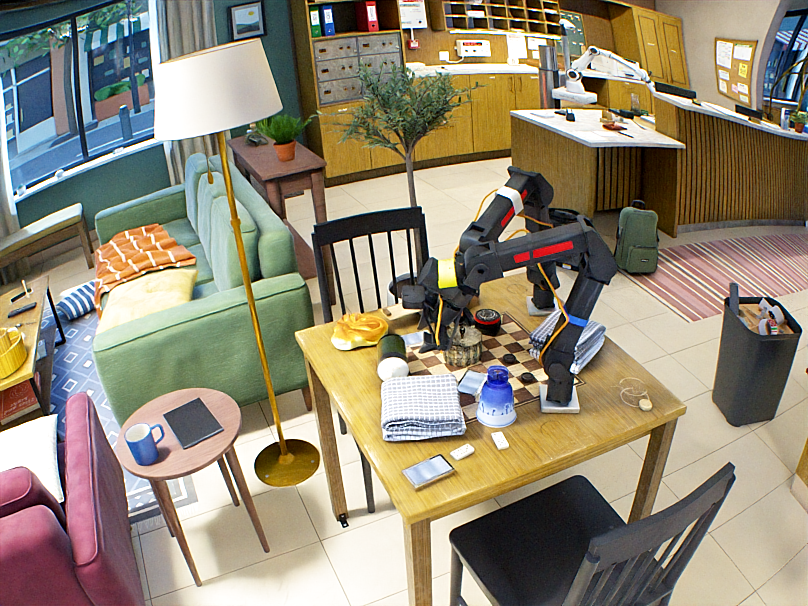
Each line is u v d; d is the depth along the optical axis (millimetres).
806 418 2429
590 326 1579
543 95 4254
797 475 2053
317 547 2181
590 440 1373
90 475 1655
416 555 1368
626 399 1466
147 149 4366
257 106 1490
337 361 1668
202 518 2322
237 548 2204
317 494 2366
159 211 3412
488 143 4985
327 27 3901
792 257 3773
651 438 1534
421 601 1487
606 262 1182
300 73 4380
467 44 4600
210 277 2820
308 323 2399
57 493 1693
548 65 4039
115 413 2306
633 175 3850
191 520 2318
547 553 1513
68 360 3260
